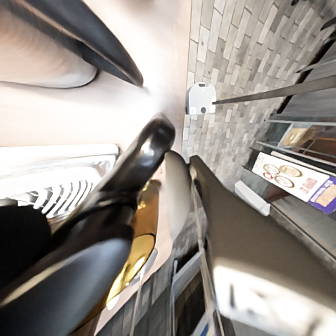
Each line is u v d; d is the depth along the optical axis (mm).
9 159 113
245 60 1007
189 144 1107
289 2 992
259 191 2883
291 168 1389
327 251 2626
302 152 2744
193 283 2072
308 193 1339
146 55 121
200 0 706
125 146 148
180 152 200
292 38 1158
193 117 989
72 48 83
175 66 136
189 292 2013
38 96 106
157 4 115
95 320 139
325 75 1280
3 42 66
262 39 1007
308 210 3417
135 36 113
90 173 100
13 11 64
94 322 138
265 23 962
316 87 335
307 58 1383
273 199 3447
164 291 2001
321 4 1140
